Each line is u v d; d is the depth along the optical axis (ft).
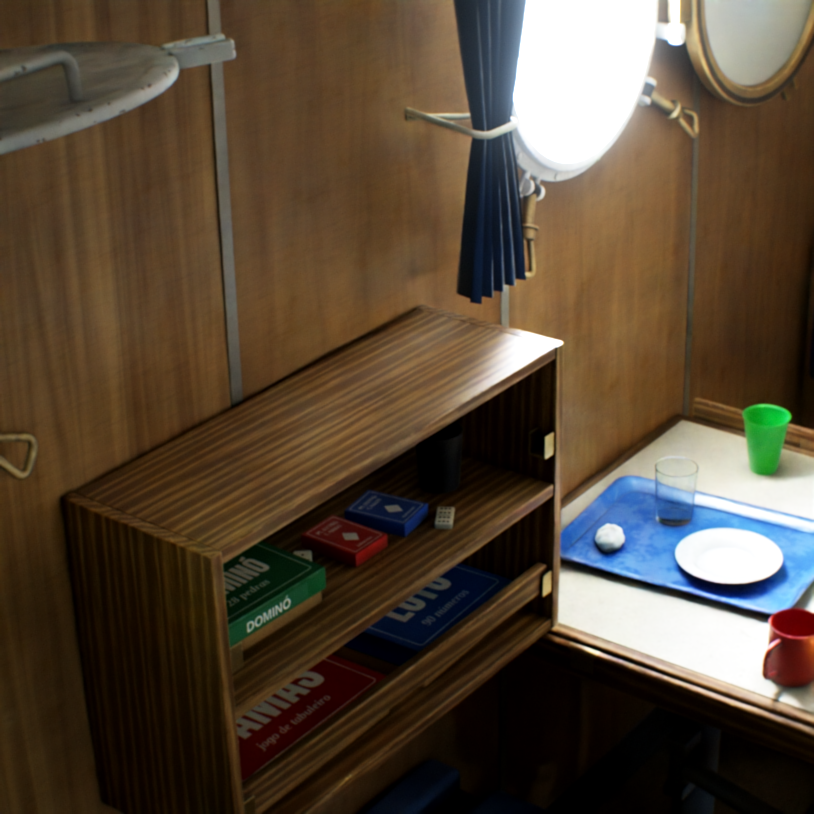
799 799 11.370
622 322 10.114
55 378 6.669
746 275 11.307
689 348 10.871
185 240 7.059
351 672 7.901
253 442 7.210
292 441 7.209
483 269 8.110
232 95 7.063
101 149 6.563
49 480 6.774
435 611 8.307
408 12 7.839
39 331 6.542
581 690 10.856
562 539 9.505
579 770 11.133
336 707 7.662
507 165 8.074
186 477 6.953
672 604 8.978
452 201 8.472
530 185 8.867
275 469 6.996
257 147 7.264
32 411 6.613
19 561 6.744
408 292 8.366
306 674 7.894
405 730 7.807
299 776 7.240
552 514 8.354
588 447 10.150
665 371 10.699
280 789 7.153
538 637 8.537
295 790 7.435
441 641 7.902
